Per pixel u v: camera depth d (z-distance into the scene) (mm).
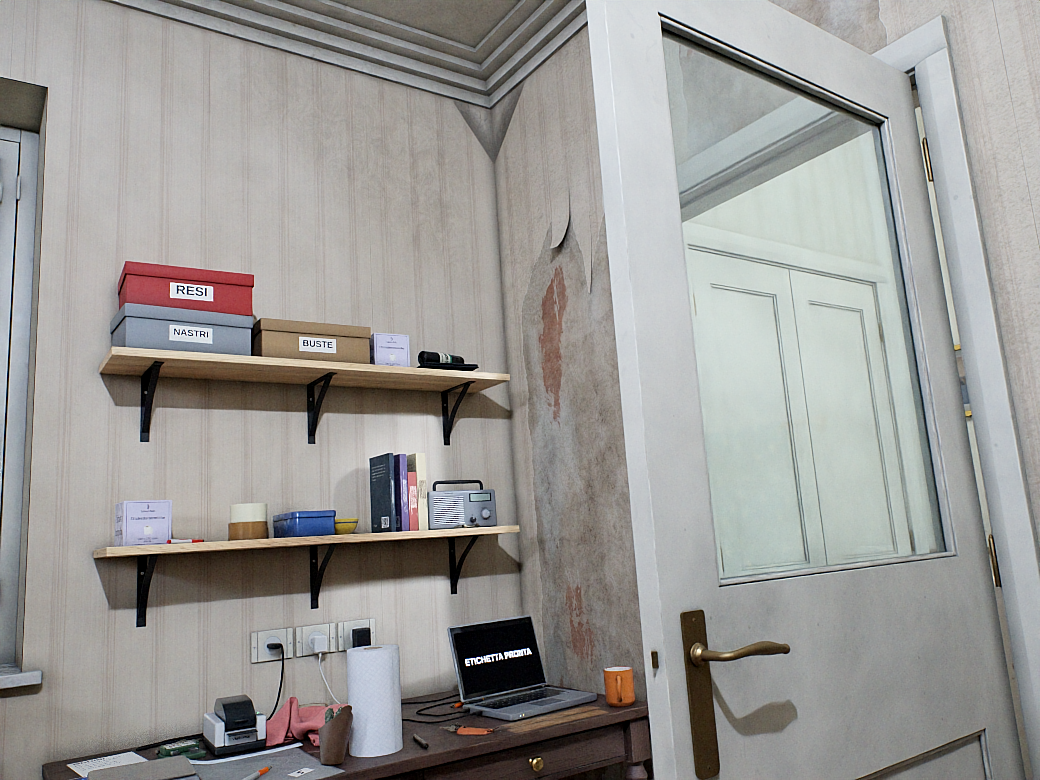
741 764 1079
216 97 2598
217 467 2387
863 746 1237
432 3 2764
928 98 1709
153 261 2395
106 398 2257
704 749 1040
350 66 2881
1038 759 1476
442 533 2490
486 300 3037
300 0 2681
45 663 2064
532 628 2552
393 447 2714
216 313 2249
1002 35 1606
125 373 2276
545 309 2846
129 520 2075
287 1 2681
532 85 2983
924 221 1671
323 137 2785
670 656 1041
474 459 2880
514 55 3008
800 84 1499
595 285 2623
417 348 2835
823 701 1202
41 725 2035
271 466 2476
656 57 1252
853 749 1222
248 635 2348
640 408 1096
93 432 2223
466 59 3068
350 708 1831
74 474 2179
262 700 2336
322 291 2676
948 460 1547
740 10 1414
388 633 2583
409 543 2681
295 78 2767
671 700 1028
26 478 2238
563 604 2679
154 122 2473
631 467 1103
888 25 1811
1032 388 1529
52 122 2312
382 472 2518
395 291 2829
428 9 2794
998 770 1448
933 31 1705
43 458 2146
